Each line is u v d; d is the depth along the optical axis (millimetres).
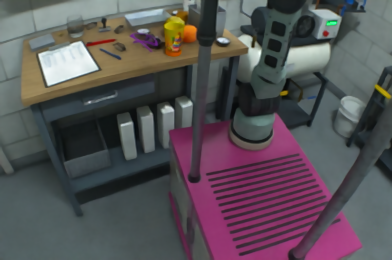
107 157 1624
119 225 1596
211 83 2152
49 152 1213
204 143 1234
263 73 989
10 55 1305
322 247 927
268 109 1116
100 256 1449
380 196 1857
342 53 2444
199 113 869
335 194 654
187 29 1252
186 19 1429
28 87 1011
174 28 1191
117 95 1202
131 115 1890
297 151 1241
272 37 868
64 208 1628
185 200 1161
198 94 823
